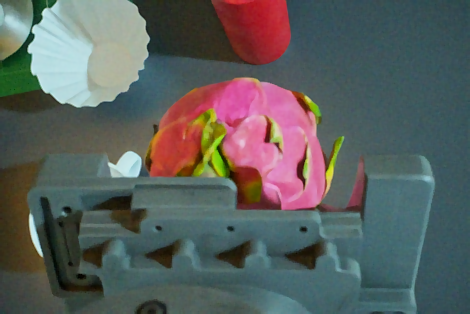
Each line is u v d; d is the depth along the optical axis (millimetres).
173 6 716
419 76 676
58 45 685
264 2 551
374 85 680
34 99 720
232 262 223
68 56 696
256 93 299
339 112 681
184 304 141
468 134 664
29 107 719
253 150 281
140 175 696
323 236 219
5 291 697
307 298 228
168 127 301
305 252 223
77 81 695
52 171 232
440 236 654
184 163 279
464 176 659
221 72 700
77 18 688
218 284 225
